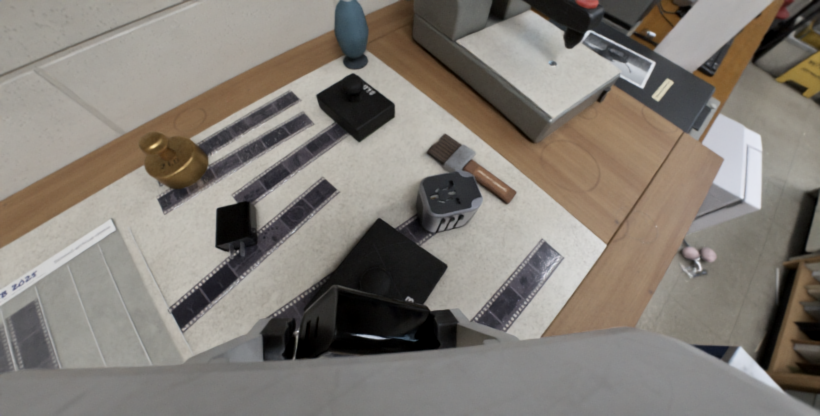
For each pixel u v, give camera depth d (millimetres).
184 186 331
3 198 317
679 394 54
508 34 412
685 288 1200
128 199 322
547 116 341
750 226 1366
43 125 301
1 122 273
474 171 350
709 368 62
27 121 288
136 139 363
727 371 60
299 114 394
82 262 285
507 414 51
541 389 58
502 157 375
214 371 62
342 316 94
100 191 325
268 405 53
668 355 68
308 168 353
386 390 58
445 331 109
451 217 278
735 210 929
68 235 297
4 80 256
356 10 363
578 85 367
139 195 325
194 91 402
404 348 103
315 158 361
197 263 292
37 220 303
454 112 408
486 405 54
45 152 319
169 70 359
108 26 286
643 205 351
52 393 52
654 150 396
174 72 365
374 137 380
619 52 605
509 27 421
